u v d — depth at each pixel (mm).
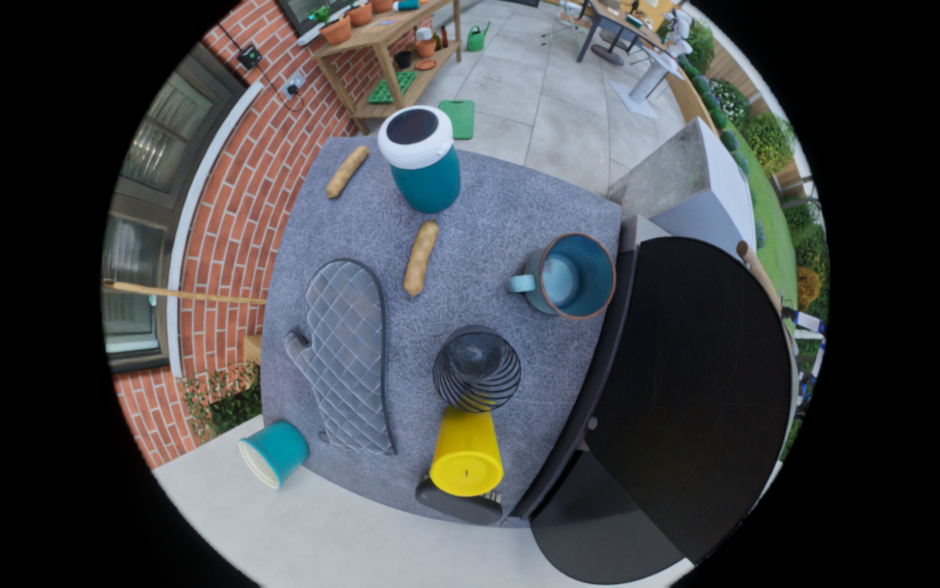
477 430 204
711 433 68
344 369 257
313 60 526
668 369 150
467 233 290
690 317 140
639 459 129
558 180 293
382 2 388
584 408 260
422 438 279
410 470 276
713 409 78
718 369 89
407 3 410
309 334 287
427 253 269
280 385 284
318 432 265
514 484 273
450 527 257
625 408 189
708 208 400
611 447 178
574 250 240
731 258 95
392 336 286
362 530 191
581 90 1250
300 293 290
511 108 1238
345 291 261
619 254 293
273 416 281
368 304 261
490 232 290
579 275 271
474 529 259
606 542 86
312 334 262
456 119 1207
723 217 364
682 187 488
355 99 1026
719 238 441
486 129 1230
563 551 121
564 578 103
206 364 515
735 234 356
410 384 283
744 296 77
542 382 281
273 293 290
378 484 274
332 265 266
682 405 114
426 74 1010
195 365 439
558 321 284
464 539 228
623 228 291
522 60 1270
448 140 171
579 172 1212
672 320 165
